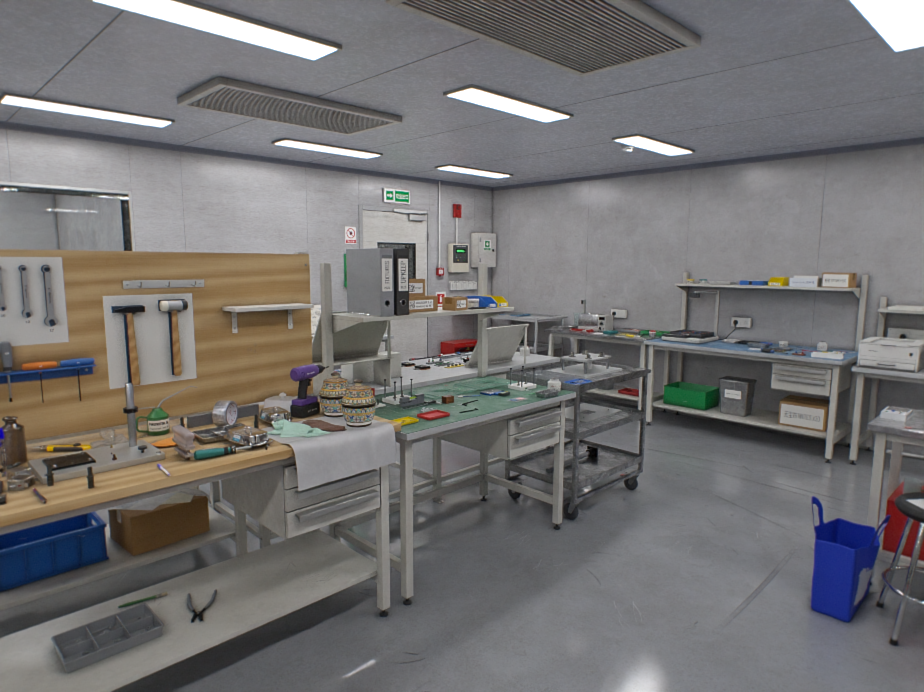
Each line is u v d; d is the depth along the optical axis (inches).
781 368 187.68
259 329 105.27
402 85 128.64
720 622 100.92
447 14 88.10
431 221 275.96
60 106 145.41
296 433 90.30
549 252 280.54
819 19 93.09
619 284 256.04
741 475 171.14
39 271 82.27
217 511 135.76
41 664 77.72
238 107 142.43
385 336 229.06
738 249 220.06
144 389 93.13
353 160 223.60
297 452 84.20
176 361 94.76
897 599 108.21
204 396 99.72
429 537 131.50
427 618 101.58
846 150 193.43
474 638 96.24
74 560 101.35
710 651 93.36
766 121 159.54
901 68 116.16
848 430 193.91
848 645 95.06
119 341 90.01
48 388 84.35
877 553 102.70
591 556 123.36
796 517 142.96
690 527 137.19
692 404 216.46
